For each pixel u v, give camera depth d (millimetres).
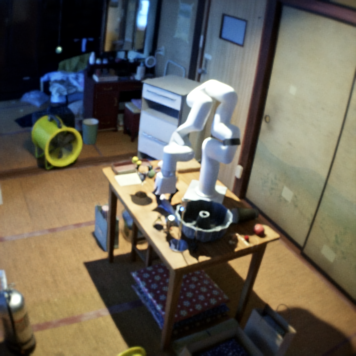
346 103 2375
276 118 3009
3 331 1746
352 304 2467
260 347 1962
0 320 1696
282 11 2707
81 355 1936
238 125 3382
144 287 2263
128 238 2890
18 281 2337
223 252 1780
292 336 1868
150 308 2266
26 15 4620
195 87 3350
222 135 1971
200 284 2312
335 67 2395
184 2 3782
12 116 4615
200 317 2182
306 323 2305
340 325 2291
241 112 3316
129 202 2043
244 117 3292
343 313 2389
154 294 2214
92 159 3867
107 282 2469
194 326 2193
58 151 3749
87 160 3838
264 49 2896
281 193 3091
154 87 3295
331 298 2518
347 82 2332
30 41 4842
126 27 4269
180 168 2352
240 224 1985
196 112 1883
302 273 2737
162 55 4367
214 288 2300
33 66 5049
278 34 2803
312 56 2555
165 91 3236
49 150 3490
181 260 1702
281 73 2866
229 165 3591
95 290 2390
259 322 1957
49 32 4914
